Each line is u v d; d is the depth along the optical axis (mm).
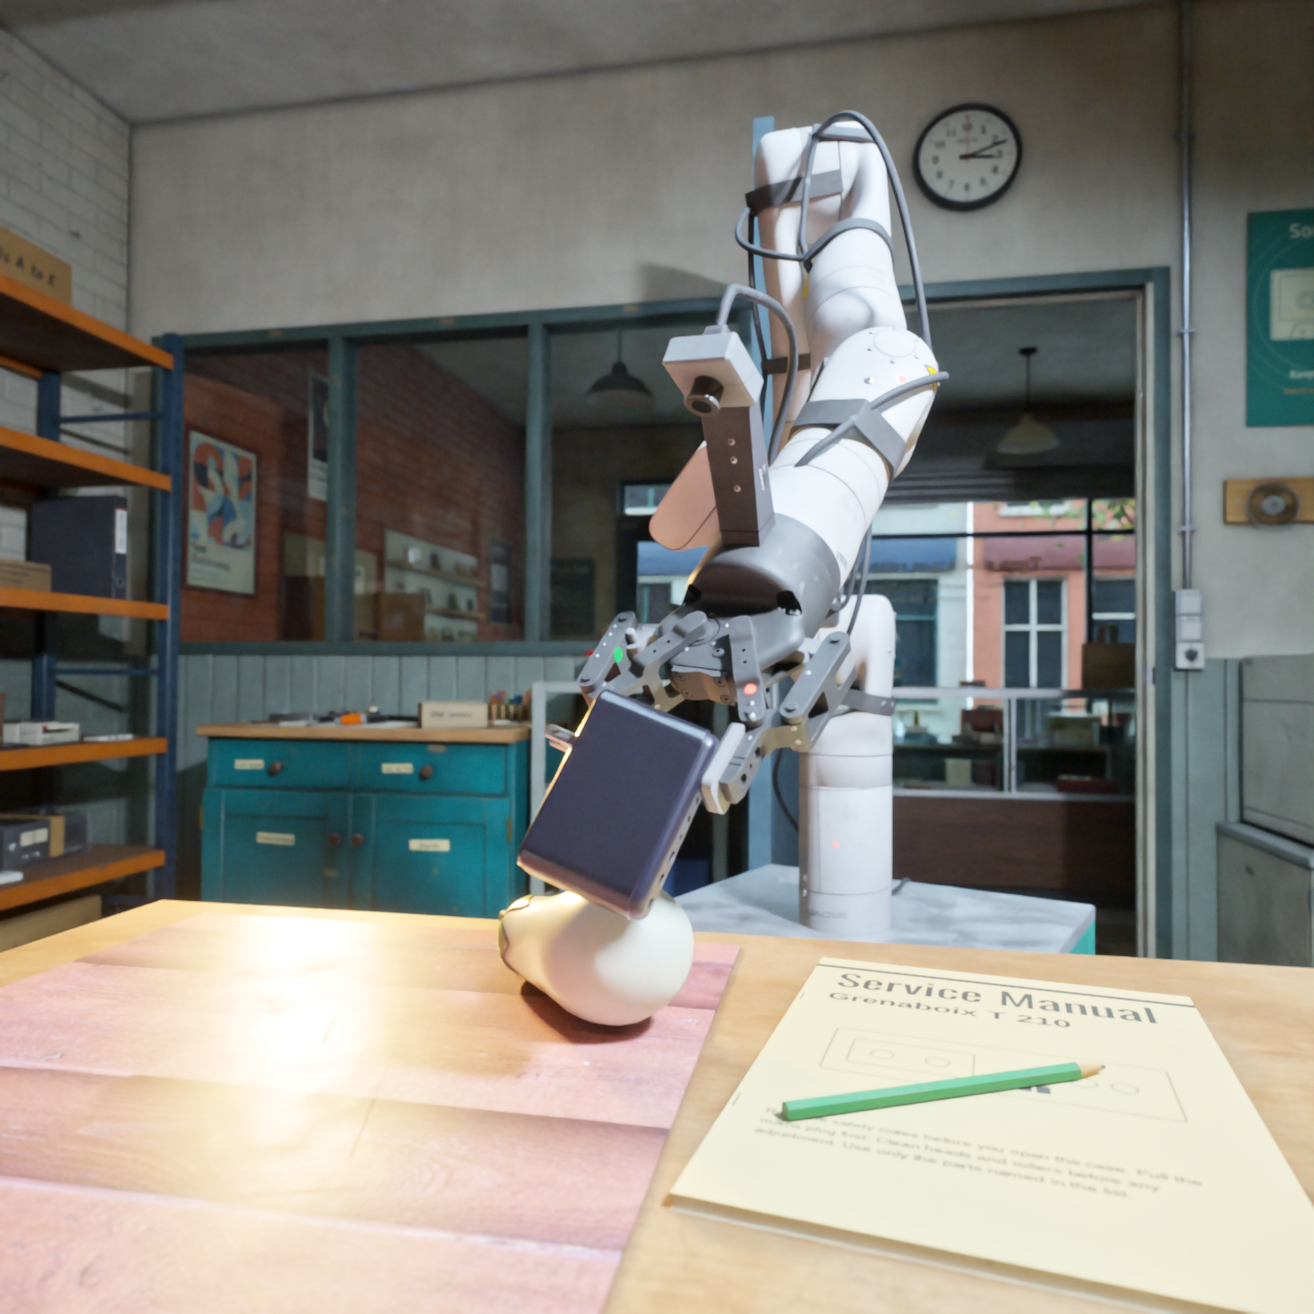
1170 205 2640
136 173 3282
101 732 3172
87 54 2913
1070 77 2698
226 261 3208
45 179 2942
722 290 2879
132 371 3270
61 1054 456
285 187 3170
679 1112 404
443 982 567
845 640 451
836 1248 309
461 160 3051
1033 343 5358
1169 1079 427
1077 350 5467
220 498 3761
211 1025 495
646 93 2937
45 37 2836
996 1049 460
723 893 1076
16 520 2842
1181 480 2621
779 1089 413
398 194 3091
